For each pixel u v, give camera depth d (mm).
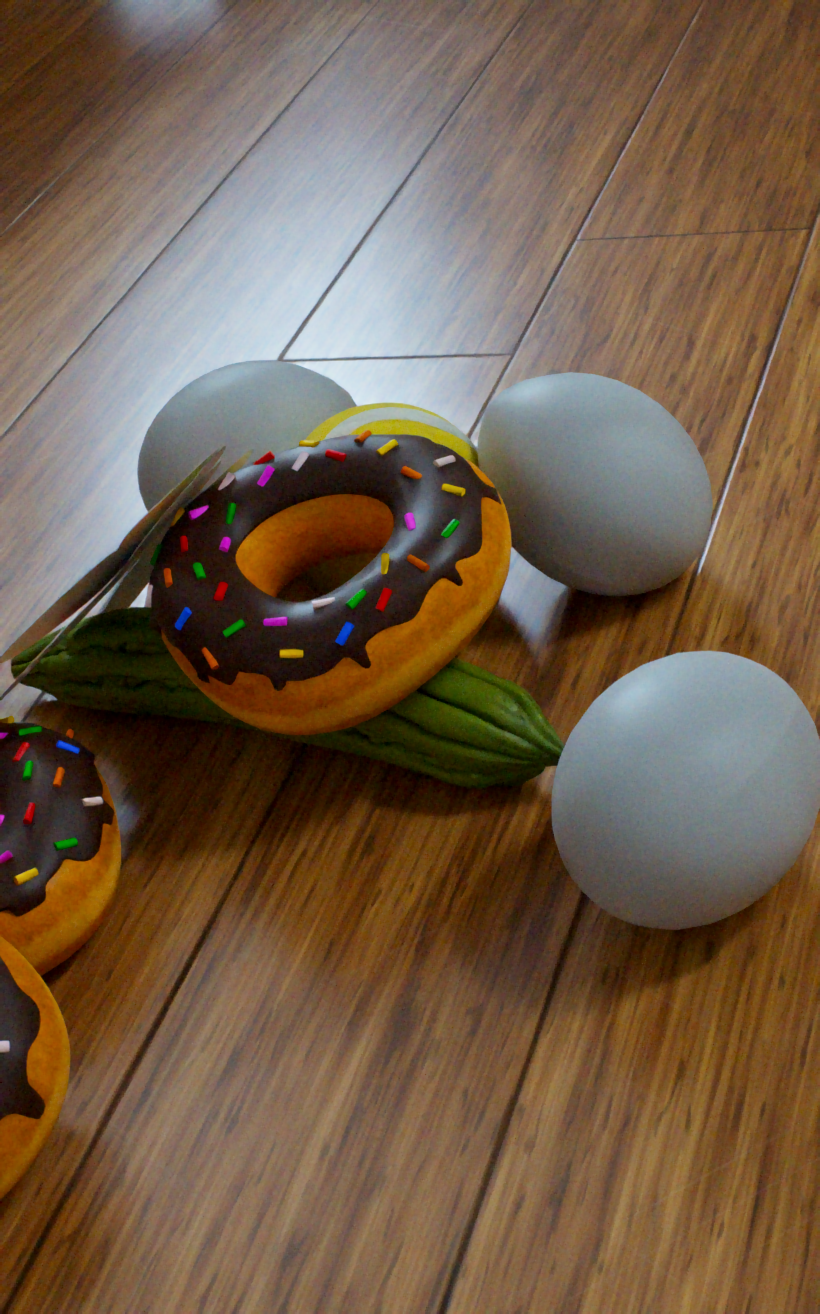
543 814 551
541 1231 438
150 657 601
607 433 593
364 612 530
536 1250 435
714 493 665
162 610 551
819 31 985
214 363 818
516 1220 442
